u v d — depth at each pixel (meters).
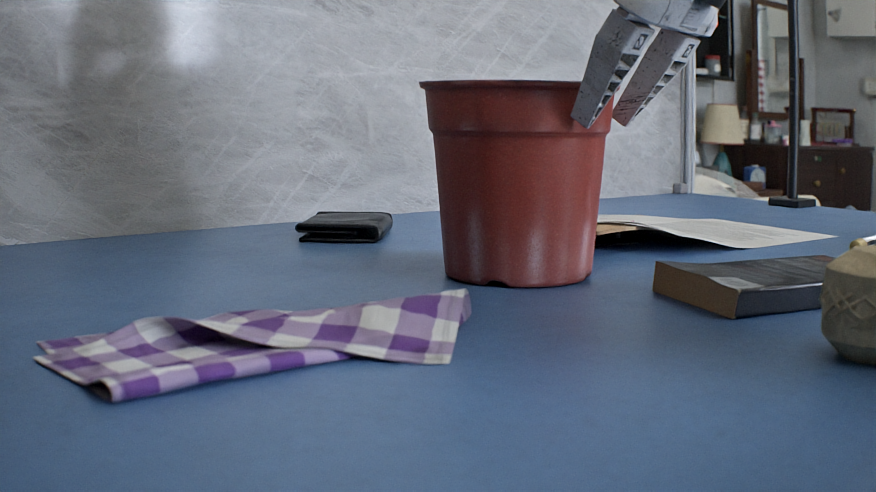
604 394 0.434
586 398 0.429
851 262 0.467
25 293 0.659
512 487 0.323
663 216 1.207
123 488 0.310
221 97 1.057
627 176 1.495
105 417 0.387
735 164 3.921
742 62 4.078
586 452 0.357
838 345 0.472
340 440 0.372
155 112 1.008
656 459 0.346
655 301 0.653
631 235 1.015
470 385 0.453
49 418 0.380
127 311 0.608
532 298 0.668
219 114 1.058
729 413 0.398
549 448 0.363
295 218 1.135
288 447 0.362
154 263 0.811
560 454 0.356
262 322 0.524
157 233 1.019
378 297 0.671
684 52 0.704
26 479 0.308
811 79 4.488
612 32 0.616
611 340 0.541
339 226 0.946
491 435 0.380
